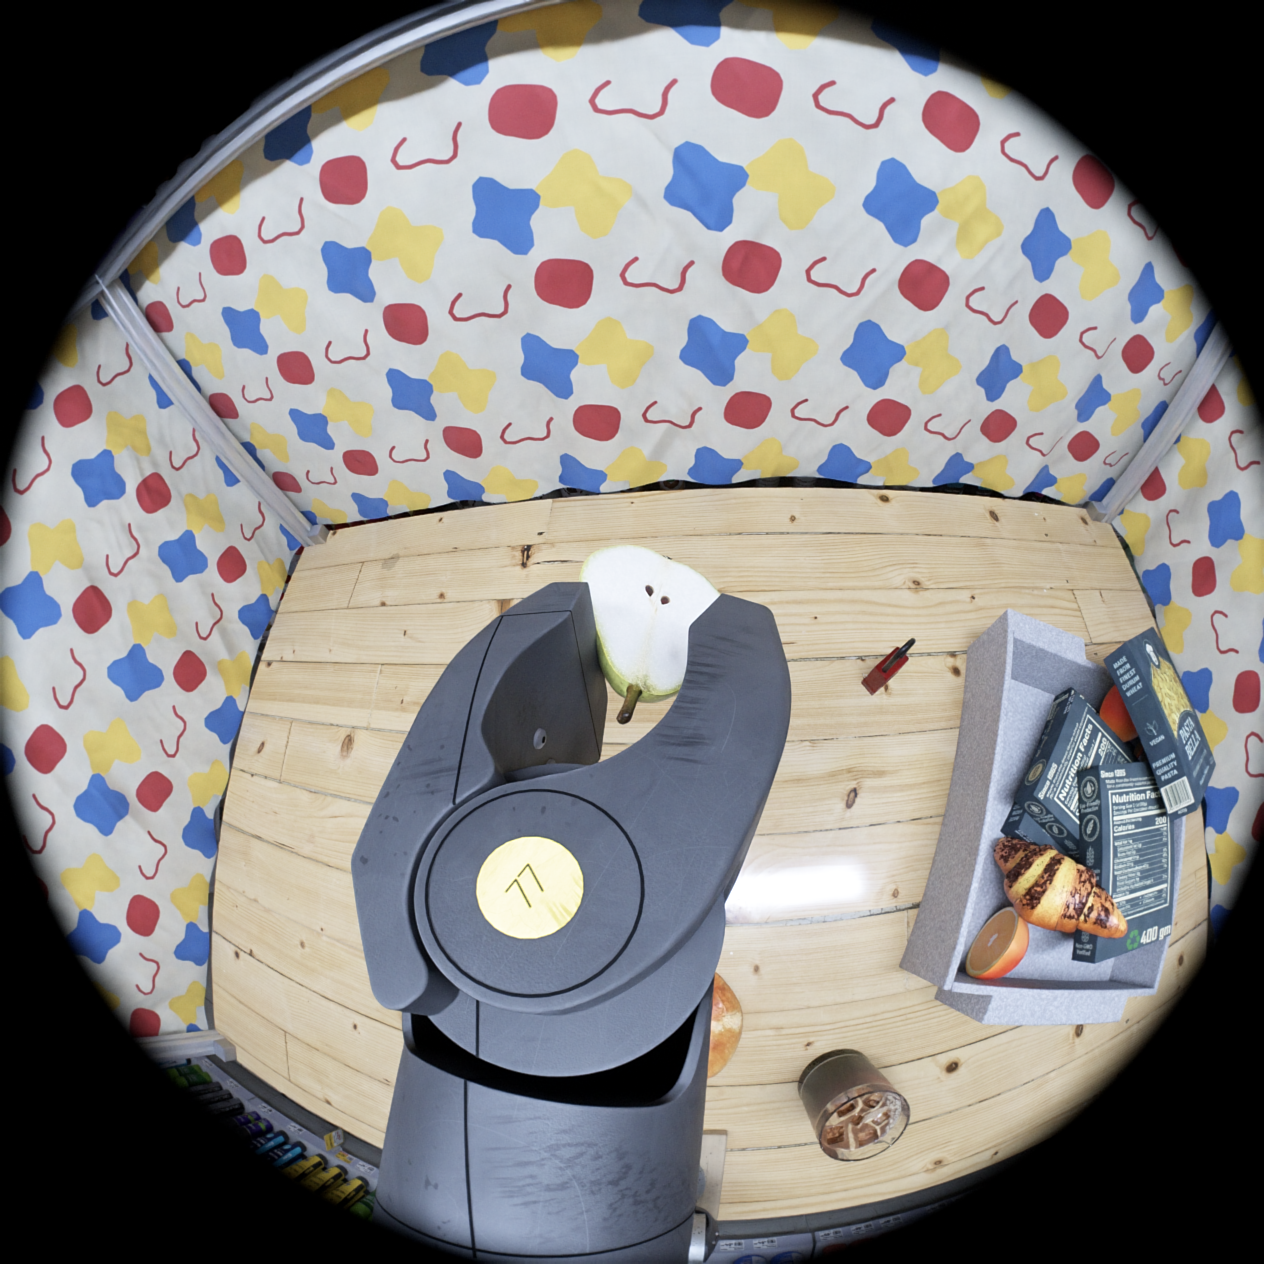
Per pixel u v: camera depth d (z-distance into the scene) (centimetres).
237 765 50.5
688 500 61.8
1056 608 46.8
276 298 32.2
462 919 5.9
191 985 30.2
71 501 23.5
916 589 51.2
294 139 16.6
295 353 39.7
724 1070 29.6
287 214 23.9
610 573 19.3
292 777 48.9
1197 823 27.0
